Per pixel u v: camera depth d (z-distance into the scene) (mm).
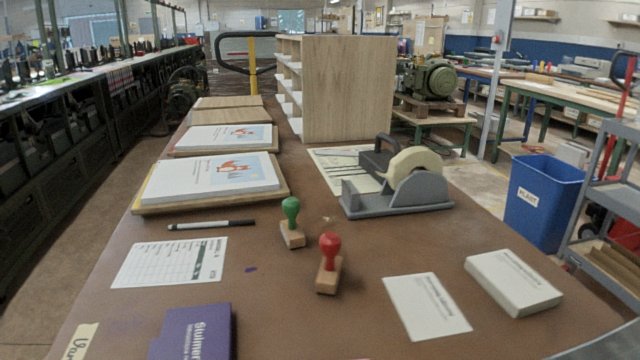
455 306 392
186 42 10155
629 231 1680
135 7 14772
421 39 4146
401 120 4091
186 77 7721
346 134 988
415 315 380
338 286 428
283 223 528
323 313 386
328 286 404
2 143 2150
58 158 2201
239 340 350
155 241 516
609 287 1354
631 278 1334
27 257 1740
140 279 433
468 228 554
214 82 3233
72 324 355
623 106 1670
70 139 2451
